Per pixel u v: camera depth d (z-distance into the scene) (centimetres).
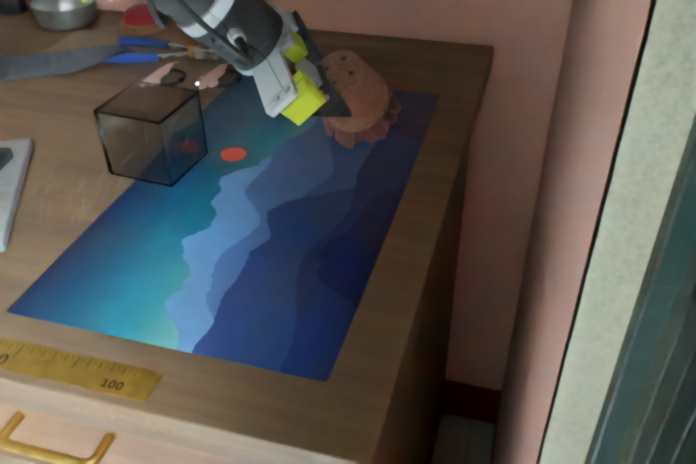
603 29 41.1
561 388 36.6
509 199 118.0
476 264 128.1
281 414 48.7
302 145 79.2
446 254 101.5
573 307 33.5
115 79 94.5
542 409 41.6
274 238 65.1
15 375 51.9
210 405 49.4
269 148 78.7
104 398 50.0
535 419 45.6
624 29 30.7
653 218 29.4
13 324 56.3
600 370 35.1
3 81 93.6
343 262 62.1
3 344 54.3
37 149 79.2
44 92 91.4
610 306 32.6
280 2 108.5
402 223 67.0
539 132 109.4
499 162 114.4
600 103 36.0
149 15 107.5
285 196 70.8
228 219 67.6
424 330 86.9
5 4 114.6
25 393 51.9
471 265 128.5
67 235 65.9
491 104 108.9
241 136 81.1
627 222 29.8
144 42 102.7
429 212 68.4
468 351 141.6
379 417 48.4
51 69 96.4
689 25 24.6
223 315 56.7
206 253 63.4
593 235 30.6
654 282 29.4
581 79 53.2
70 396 50.4
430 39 105.4
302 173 74.3
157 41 102.2
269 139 80.4
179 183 72.9
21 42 105.7
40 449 57.9
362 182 72.8
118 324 56.0
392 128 82.3
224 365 52.5
